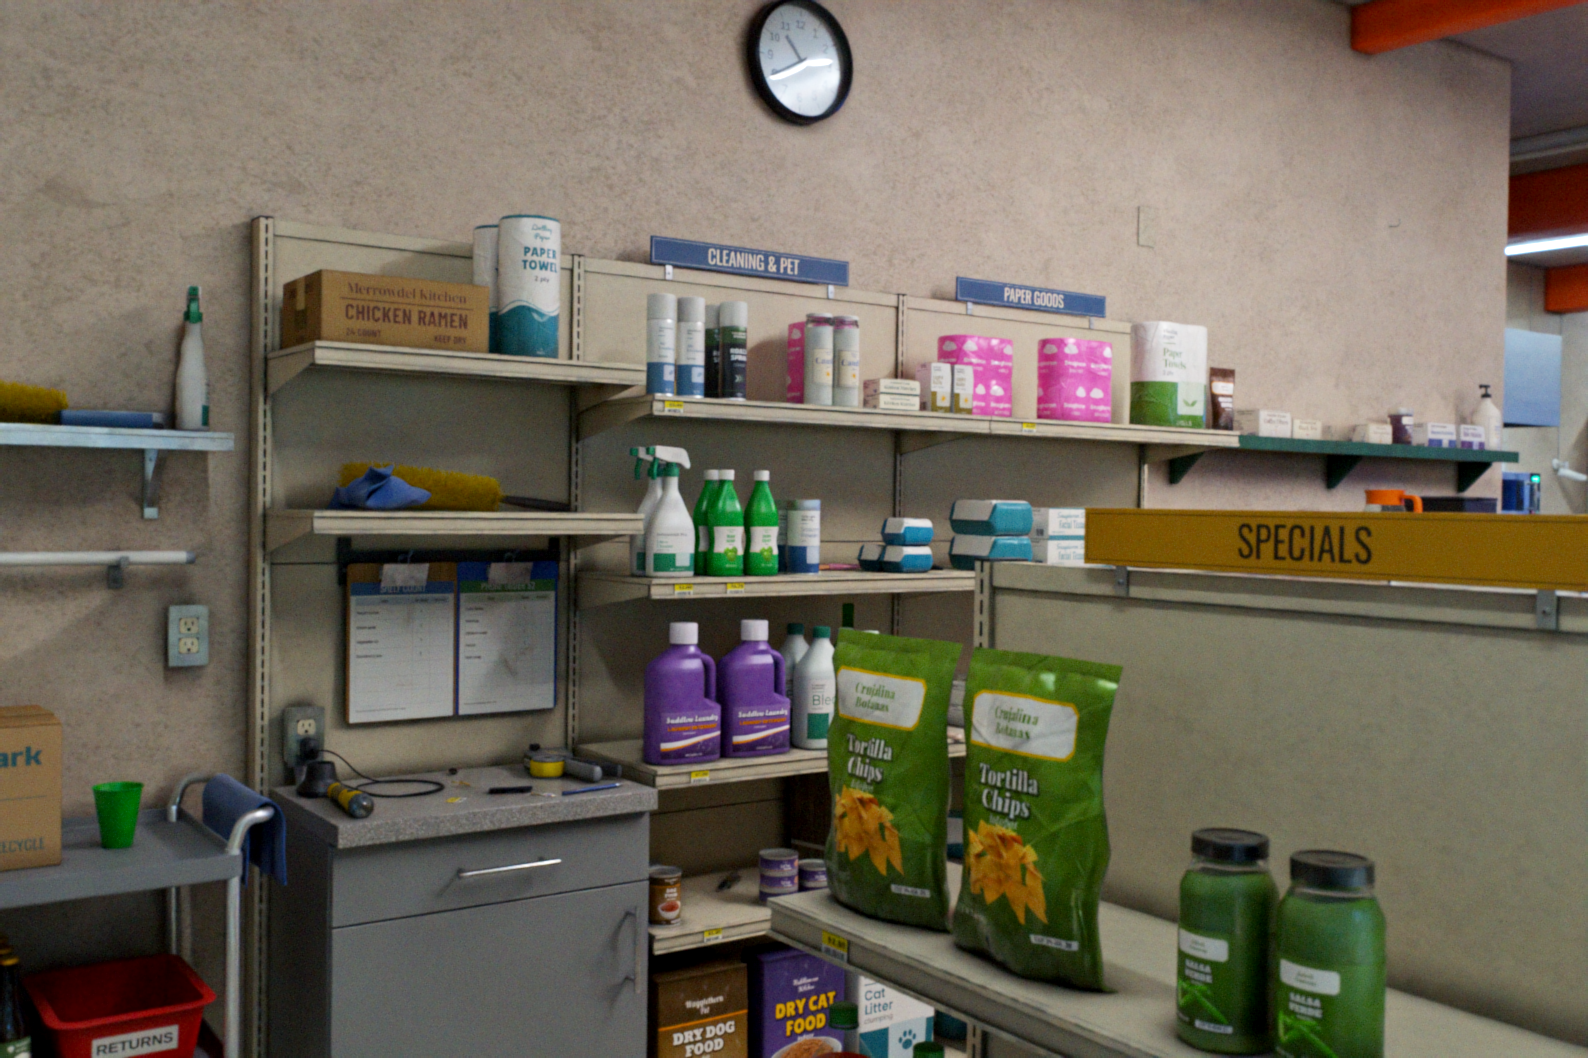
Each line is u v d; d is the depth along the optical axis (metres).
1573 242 8.665
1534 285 9.965
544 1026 2.804
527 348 2.861
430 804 2.727
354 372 2.949
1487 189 5.421
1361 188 4.974
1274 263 4.714
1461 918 1.276
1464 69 5.316
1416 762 1.311
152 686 2.797
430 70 3.086
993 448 3.952
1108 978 1.335
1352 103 4.934
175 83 2.797
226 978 2.441
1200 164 4.498
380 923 2.614
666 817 3.390
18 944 2.675
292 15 2.920
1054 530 3.652
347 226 2.992
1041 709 1.326
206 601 2.850
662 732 2.988
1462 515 1.263
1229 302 4.591
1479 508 4.583
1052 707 1.318
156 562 2.729
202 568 2.845
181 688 2.827
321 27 2.953
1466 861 1.272
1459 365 5.340
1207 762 1.498
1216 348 4.560
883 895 1.498
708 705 3.040
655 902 2.998
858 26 3.731
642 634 3.343
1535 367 8.365
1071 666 1.330
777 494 3.549
